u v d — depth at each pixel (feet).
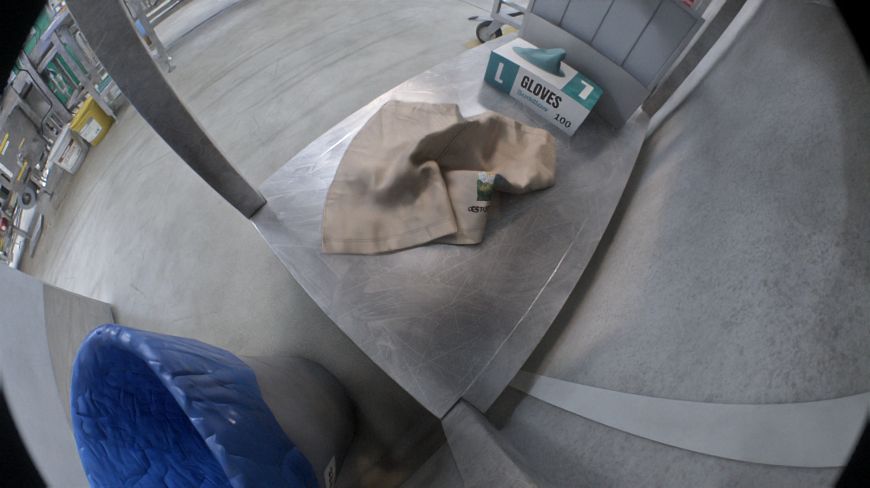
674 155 1.225
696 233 0.683
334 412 1.201
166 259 1.762
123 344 0.355
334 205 1.172
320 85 2.654
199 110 2.433
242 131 2.339
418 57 2.979
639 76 1.253
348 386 1.672
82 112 1.367
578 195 1.348
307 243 1.104
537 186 1.266
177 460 0.619
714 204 0.643
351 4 3.601
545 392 0.922
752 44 0.532
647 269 0.886
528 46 1.469
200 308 1.684
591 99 1.329
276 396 0.791
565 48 1.435
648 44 1.041
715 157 0.749
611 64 1.292
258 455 0.419
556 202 1.312
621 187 1.420
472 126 1.206
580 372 0.834
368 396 1.664
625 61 1.249
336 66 2.805
